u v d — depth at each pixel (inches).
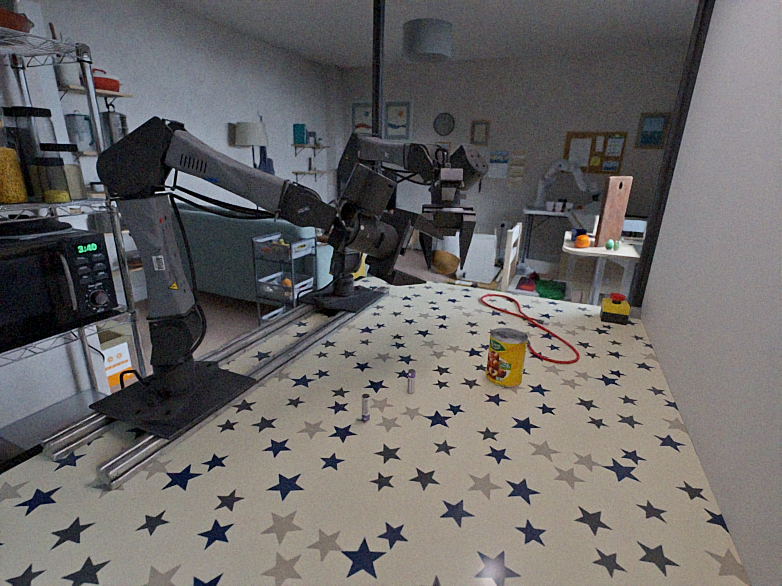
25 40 41.78
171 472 23.11
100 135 45.61
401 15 132.86
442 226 32.73
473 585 17.47
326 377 33.48
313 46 174.13
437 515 20.85
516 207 198.55
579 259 115.86
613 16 127.94
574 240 99.85
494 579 17.75
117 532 19.39
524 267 177.02
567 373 35.28
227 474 23.09
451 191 31.52
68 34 106.68
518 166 192.49
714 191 30.55
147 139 21.89
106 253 48.92
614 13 125.36
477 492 22.37
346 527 20.02
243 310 129.89
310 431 26.89
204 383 29.27
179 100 138.48
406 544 19.23
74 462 23.62
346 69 213.51
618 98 169.89
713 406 24.57
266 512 20.72
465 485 22.82
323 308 48.53
